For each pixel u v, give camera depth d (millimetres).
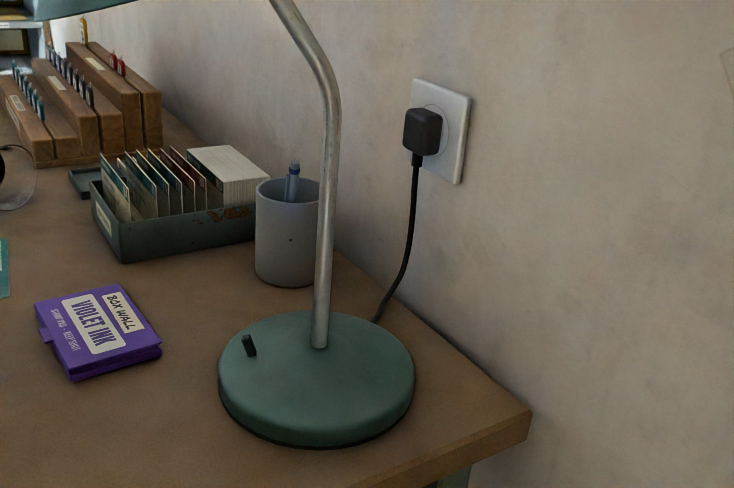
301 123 893
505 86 566
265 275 730
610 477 544
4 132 1116
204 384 571
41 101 1033
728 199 421
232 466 490
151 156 835
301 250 710
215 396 558
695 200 440
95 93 1100
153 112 1038
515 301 602
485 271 630
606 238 506
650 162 463
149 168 797
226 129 1127
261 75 972
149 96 1024
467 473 614
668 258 464
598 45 482
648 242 476
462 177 634
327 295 543
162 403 545
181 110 1312
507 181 584
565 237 540
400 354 592
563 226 539
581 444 565
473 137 611
